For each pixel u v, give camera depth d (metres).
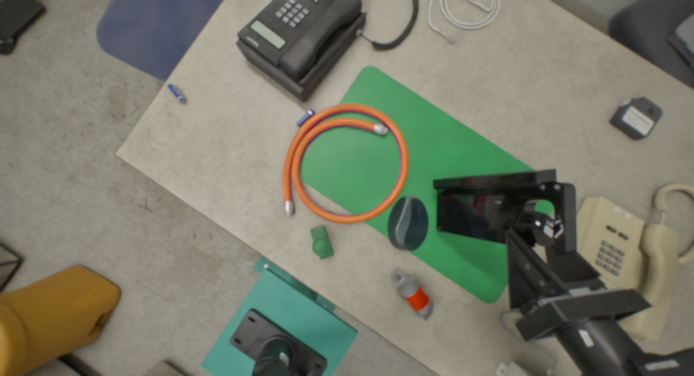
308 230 0.436
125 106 1.199
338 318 0.449
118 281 1.156
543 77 0.451
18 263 1.159
